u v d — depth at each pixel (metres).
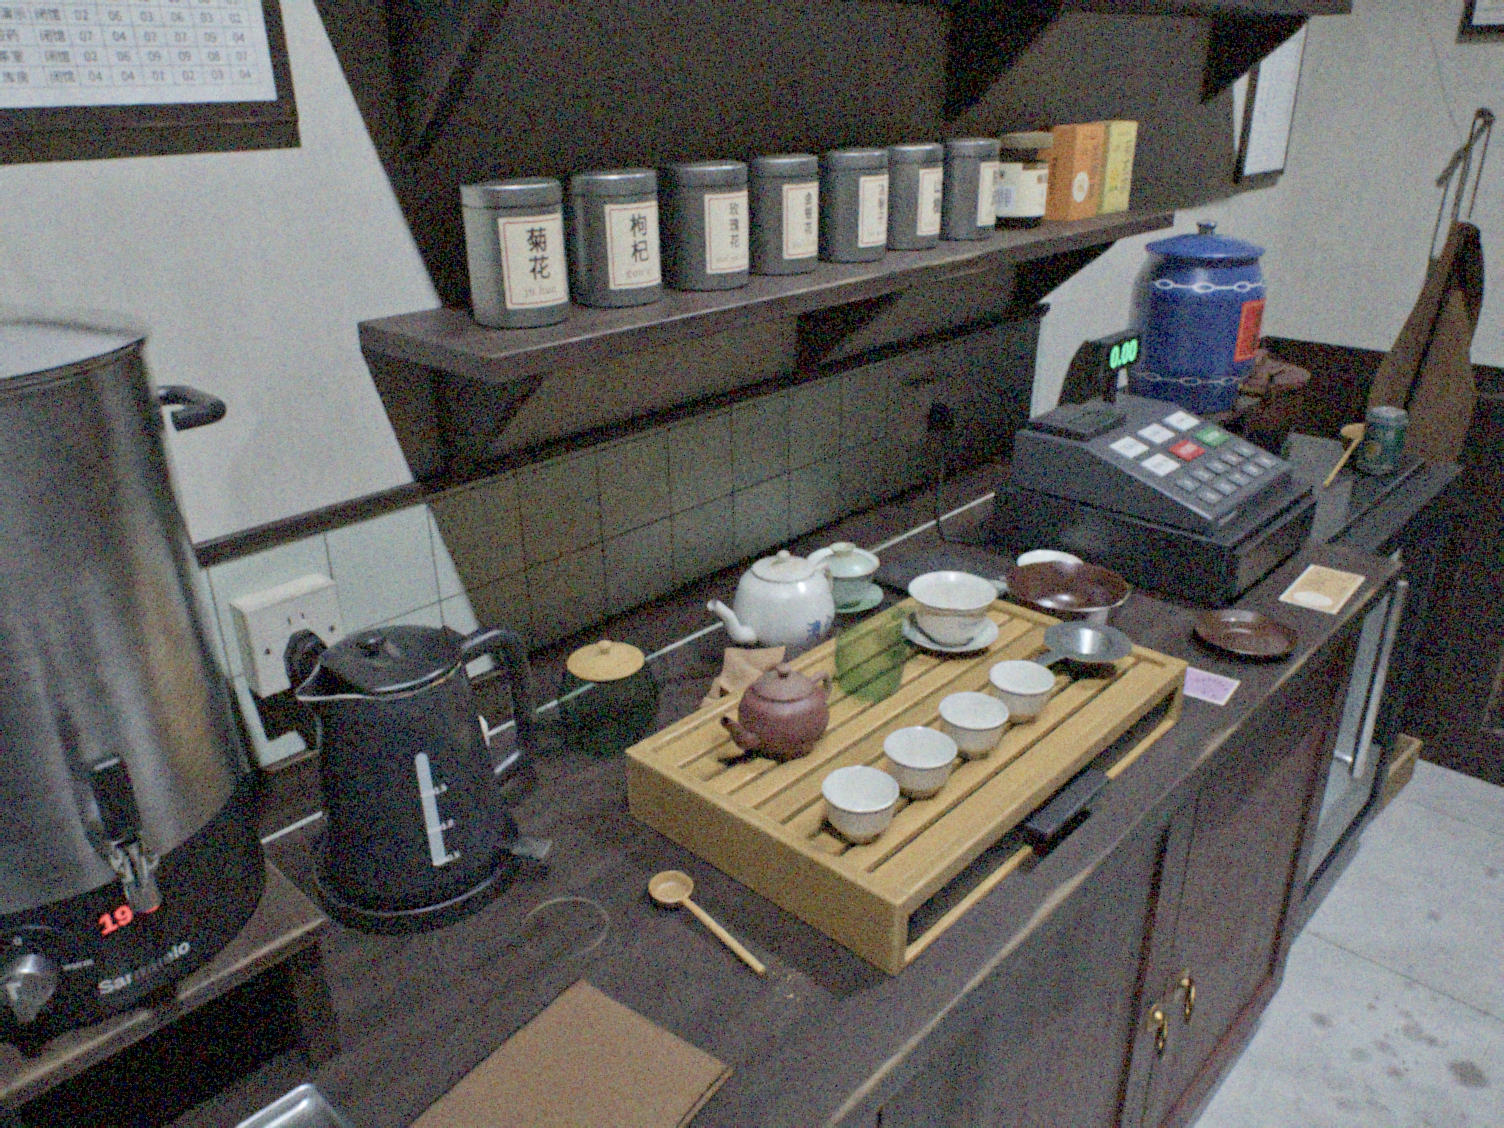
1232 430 1.975
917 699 1.160
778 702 1.038
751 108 1.293
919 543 1.710
